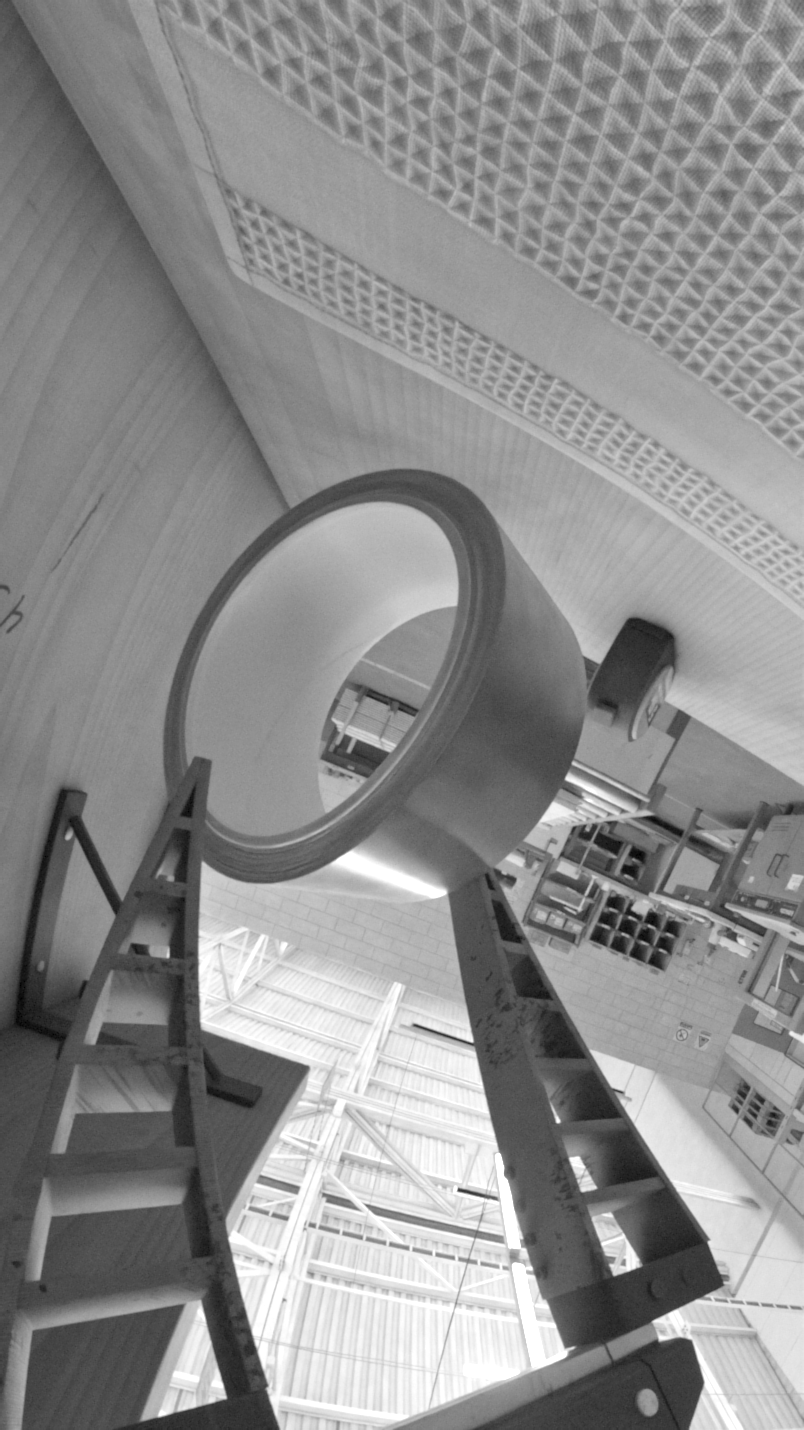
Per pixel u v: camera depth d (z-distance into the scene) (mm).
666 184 61
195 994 72
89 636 158
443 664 89
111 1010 66
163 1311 158
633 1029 10118
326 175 53
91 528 123
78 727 182
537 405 147
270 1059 373
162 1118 245
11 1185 141
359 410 154
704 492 185
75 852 224
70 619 140
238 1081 314
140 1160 57
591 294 95
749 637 306
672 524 217
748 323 100
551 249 80
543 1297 131
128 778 251
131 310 77
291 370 126
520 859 4559
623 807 1758
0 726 130
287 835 93
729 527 205
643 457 171
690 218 69
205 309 90
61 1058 50
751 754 3234
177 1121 72
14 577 102
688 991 10359
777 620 277
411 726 91
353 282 86
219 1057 332
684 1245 156
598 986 9588
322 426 164
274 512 247
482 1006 140
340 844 95
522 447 177
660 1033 10374
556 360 123
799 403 128
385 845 101
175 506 162
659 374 126
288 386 135
